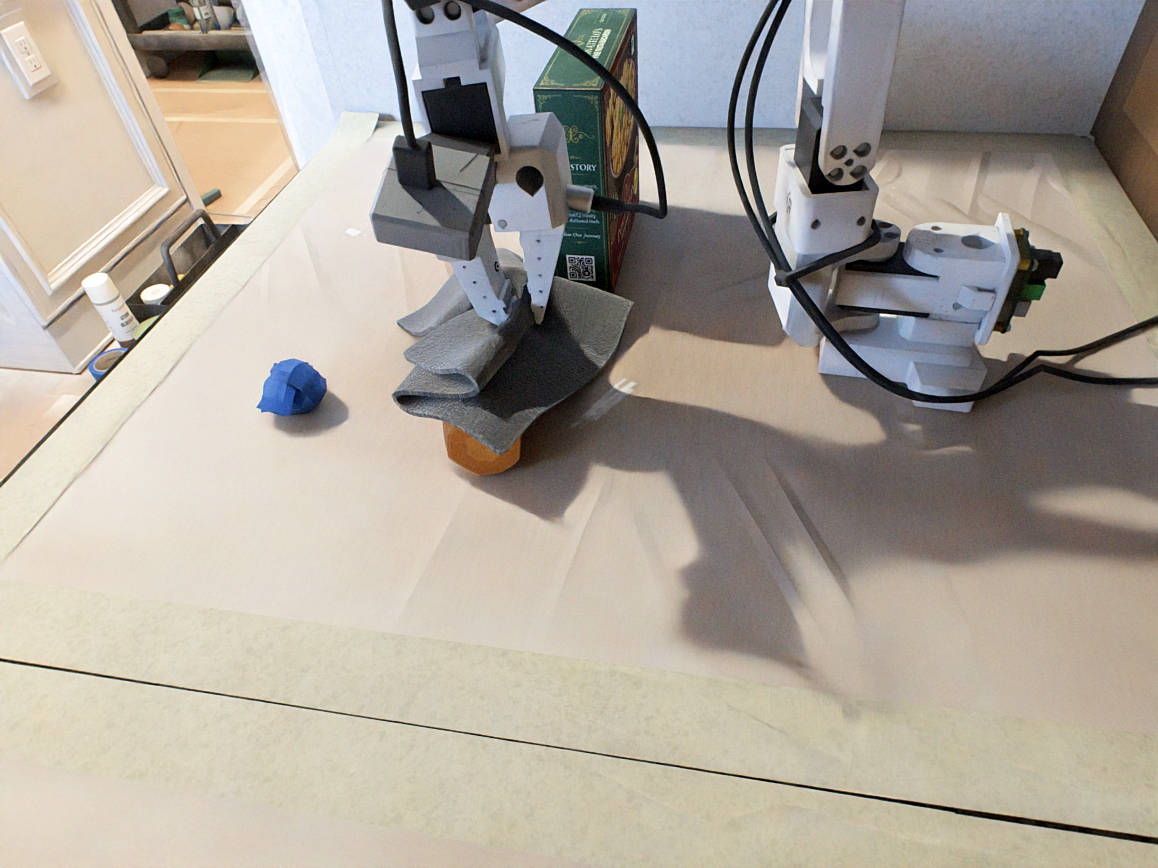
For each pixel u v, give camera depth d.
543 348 0.418
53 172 1.826
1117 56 0.559
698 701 0.288
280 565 0.346
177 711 0.298
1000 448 0.371
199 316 0.490
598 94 0.384
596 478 0.372
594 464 0.379
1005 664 0.292
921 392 0.385
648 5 0.590
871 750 0.272
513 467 0.381
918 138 0.607
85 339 1.959
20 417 1.837
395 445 0.397
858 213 0.335
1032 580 0.318
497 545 0.347
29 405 1.867
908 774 0.266
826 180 0.337
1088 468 0.358
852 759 0.270
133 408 0.429
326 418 0.415
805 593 0.320
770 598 0.319
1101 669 0.289
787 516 0.349
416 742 0.283
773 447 0.380
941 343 0.393
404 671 0.305
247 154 2.828
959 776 0.264
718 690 0.291
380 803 0.269
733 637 0.307
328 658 0.310
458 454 0.366
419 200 0.258
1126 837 0.250
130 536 0.363
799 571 0.327
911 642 0.301
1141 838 0.250
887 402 0.398
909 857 0.247
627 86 0.459
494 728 0.286
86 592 0.341
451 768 0.276
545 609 0.322
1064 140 0.590
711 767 0.271
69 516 0.375
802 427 0.388
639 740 0.279
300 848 0.260
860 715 0.281
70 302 1.893
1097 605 0.308
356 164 0.635
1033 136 0.598
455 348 0.376
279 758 0.282
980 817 0.258
